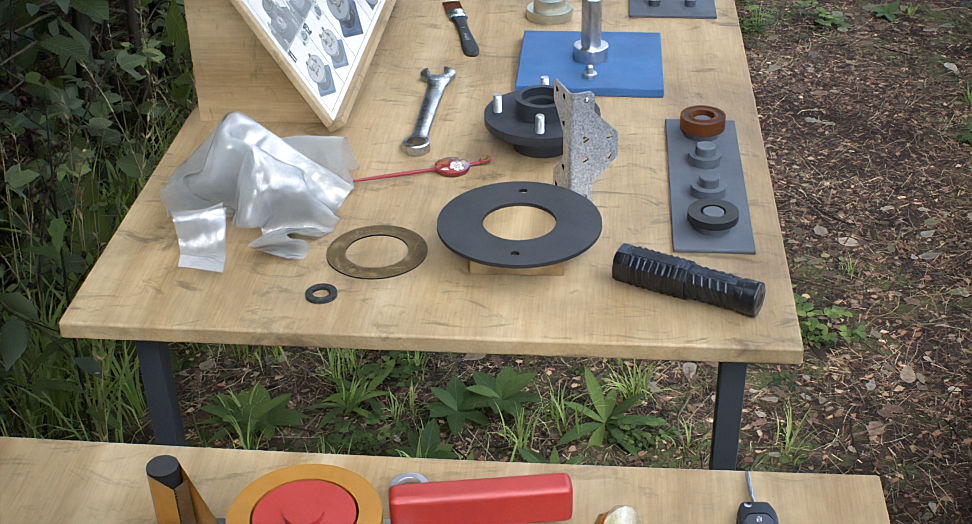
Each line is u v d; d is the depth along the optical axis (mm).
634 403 2292
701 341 1154
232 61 1515
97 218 2458
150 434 2257
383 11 1782
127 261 1294
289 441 2233
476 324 1186
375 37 1695
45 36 3097
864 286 2589
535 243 1237
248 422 2242
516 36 1755
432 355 2433
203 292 1242
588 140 1328
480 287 1237
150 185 1427
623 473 1009
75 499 998
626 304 1206
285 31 1498
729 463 1315
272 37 1461
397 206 1372
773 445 2114
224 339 1196
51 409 2231
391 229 1329
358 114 1563
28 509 990
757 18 3714
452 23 1801
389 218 1352
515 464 1022
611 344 1157
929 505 2049
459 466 1022
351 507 906
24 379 2138
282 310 1213
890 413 2250
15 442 1058
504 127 1433
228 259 1292
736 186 1381
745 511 951
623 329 1173
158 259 1296
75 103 2336
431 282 1247
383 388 2350
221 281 1258
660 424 2228
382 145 1492
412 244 1303
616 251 1285
